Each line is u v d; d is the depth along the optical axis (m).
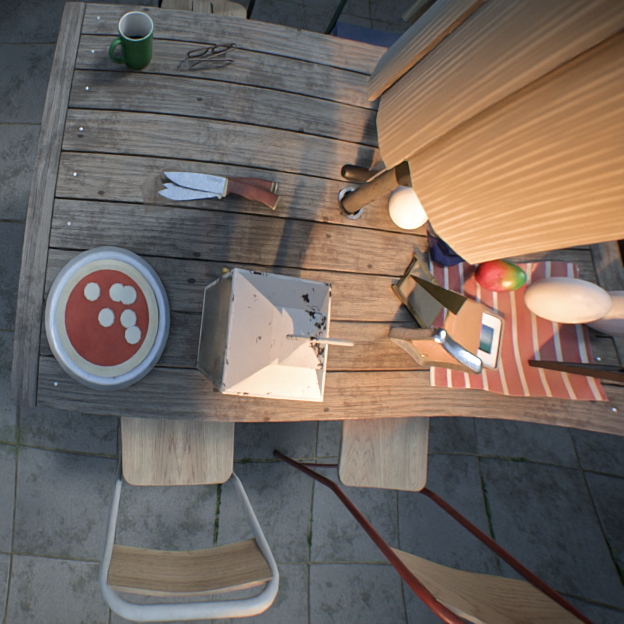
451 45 0.299
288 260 0.708
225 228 0.710
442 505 0.872
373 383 0.679
